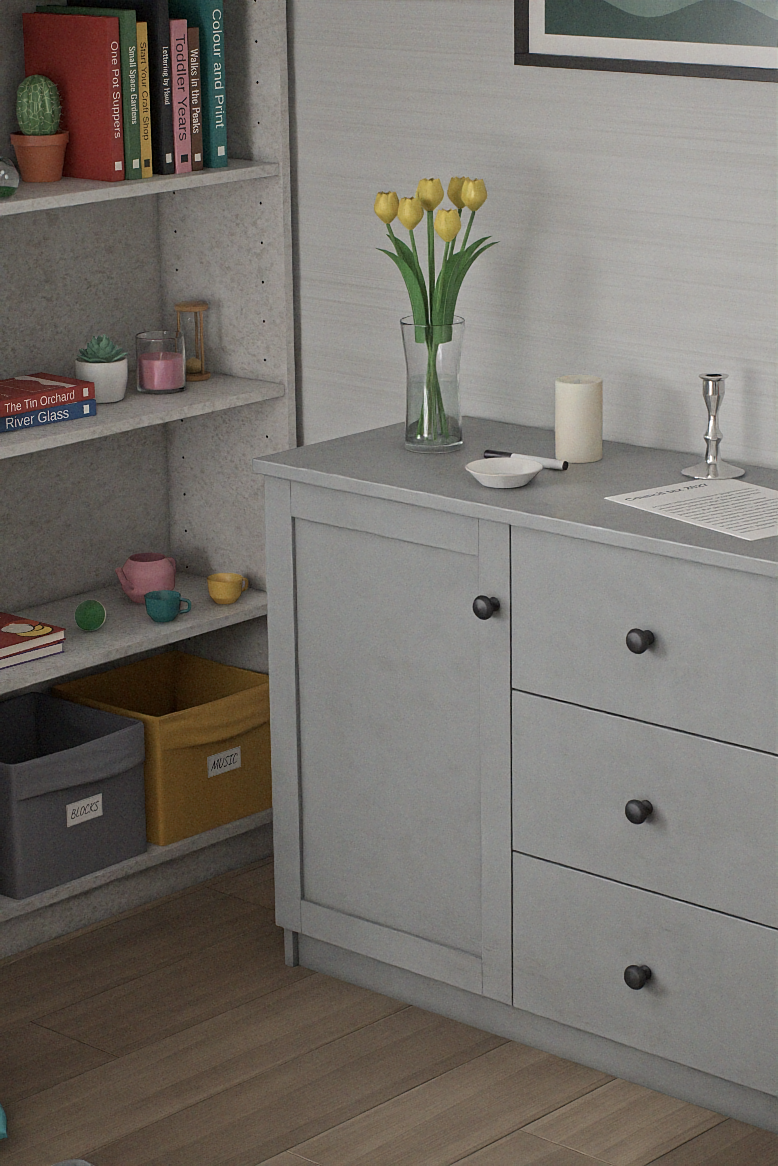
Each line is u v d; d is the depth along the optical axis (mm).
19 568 4806
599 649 3921
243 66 4698
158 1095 4070
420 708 4183
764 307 4158
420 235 4573
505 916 4142
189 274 4882
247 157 4734
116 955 4557
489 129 4434
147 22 4519
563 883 4053
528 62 4328
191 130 4588
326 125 4661
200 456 4955
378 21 4541
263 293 4773
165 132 4549
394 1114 4000
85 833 4629
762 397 4192
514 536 3983
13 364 4724
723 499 3994
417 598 4142
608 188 4303
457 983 4235
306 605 4299
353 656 4254
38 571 4838
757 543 3767
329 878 4385
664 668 3852
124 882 4721
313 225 4725
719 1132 3934
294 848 4412
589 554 3899
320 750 4342
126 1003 4378
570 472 4168
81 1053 4208
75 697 4840
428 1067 4145
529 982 4136
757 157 4114
